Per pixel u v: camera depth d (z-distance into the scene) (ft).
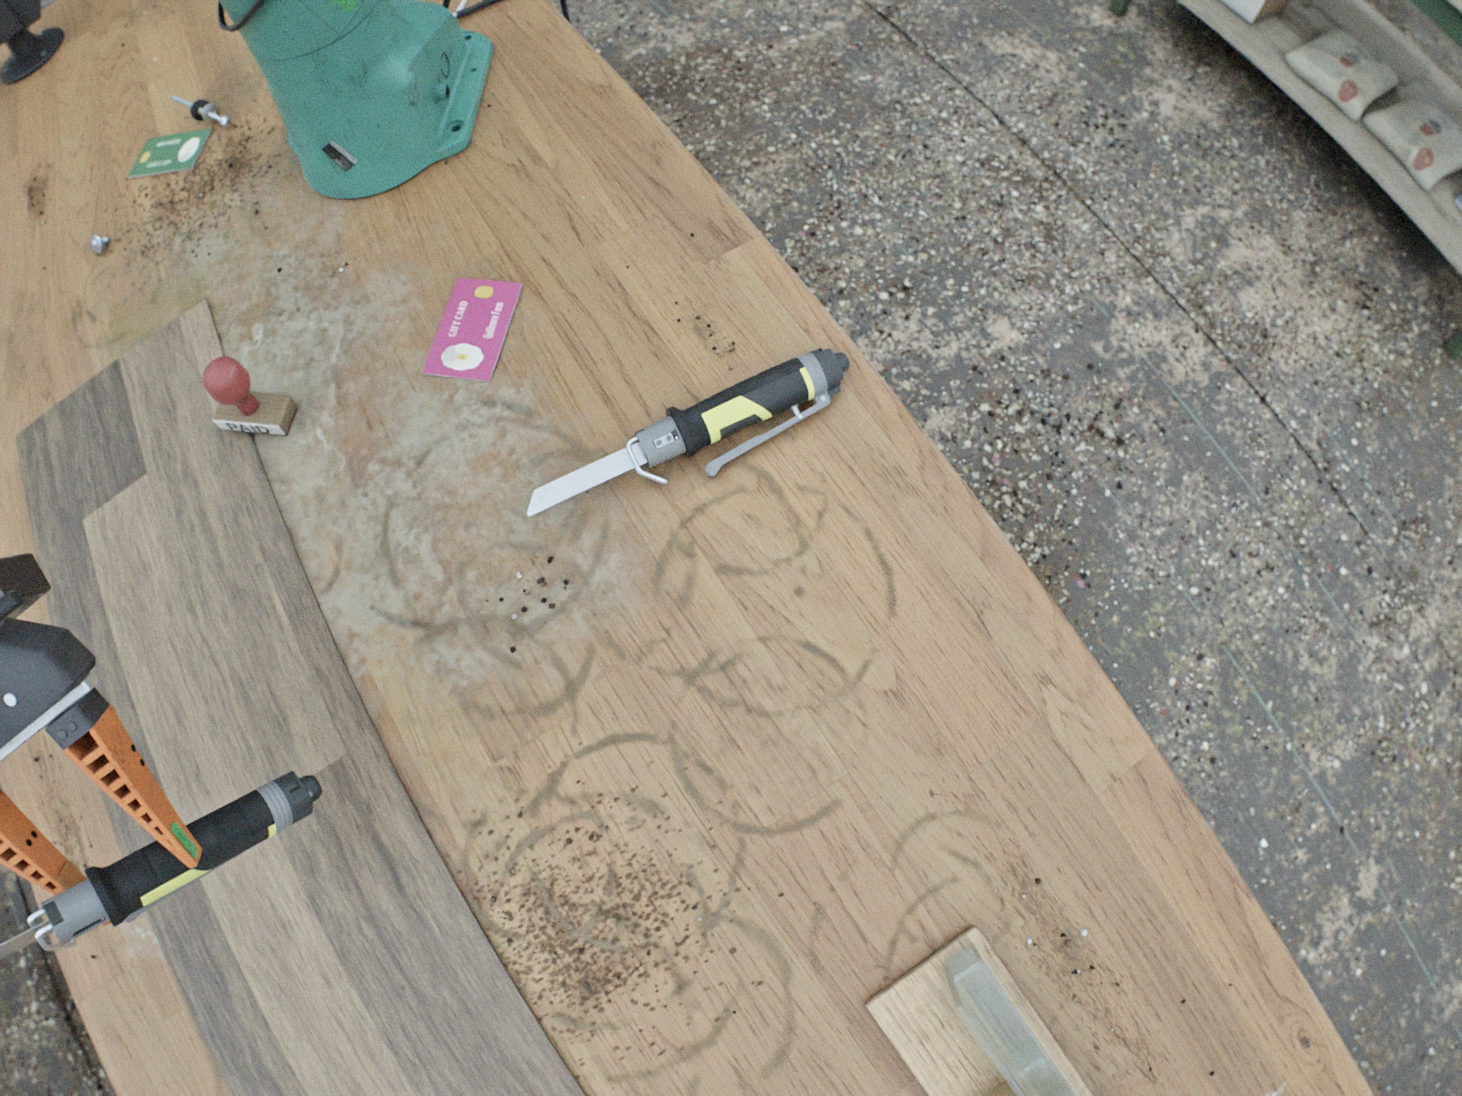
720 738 1.492
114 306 1.830
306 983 1.308
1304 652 4.498
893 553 1.611
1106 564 4.686
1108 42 6.320
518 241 1.863
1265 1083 1.247
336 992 1.306
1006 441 4.945
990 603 1.578
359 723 1.477
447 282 1.825
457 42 1.981
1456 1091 3.494
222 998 1.286
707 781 1.466
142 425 1.692
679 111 5.864
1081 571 4.671
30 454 1.670
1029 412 5.014
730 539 1.619
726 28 6.224
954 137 5.808
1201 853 1.410
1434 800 4.155
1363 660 4.474
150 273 1.862
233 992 1.292
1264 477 4.890
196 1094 1.225
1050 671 1.533
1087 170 5.729
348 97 1.651
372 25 1.563
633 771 1.471
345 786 1.436
